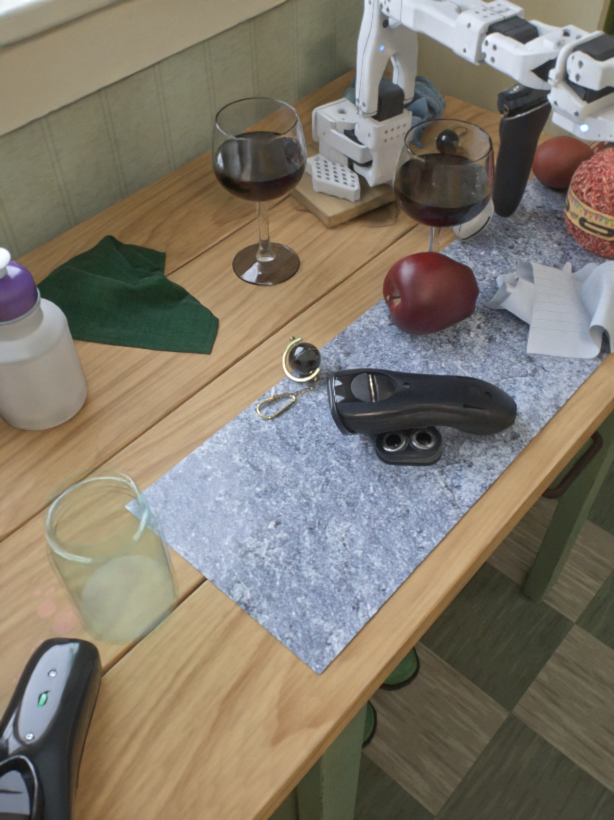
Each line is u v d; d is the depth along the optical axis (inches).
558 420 28.08
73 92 32.94
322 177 35.96
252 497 26.02
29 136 33.23
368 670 22.18
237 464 26.93
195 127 40.14
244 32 39.40
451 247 34.57
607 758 53.43
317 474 26.60
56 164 34.95
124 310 31.93
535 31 25.24
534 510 66.60
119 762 20.65
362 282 33.19
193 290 33.01
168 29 34.96
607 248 32.98
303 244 34.95
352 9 44.68
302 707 21.52
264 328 31.43
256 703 21.61
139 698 21.75
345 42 45.67
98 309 31.68
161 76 36.88
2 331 25.15
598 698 56.10
